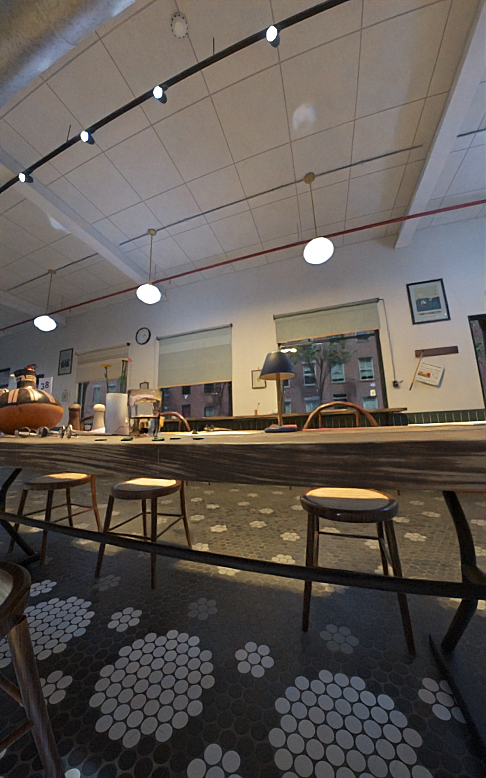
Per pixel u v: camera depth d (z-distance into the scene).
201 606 0.984
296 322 3.735
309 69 1.716
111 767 0.450
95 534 0.846
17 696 0.417
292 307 3.819
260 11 1.413
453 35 1.469
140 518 2.039
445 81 1.736
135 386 4.672
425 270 3.234
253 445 0.251
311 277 3.780
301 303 3.778
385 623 0.842
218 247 3.664
